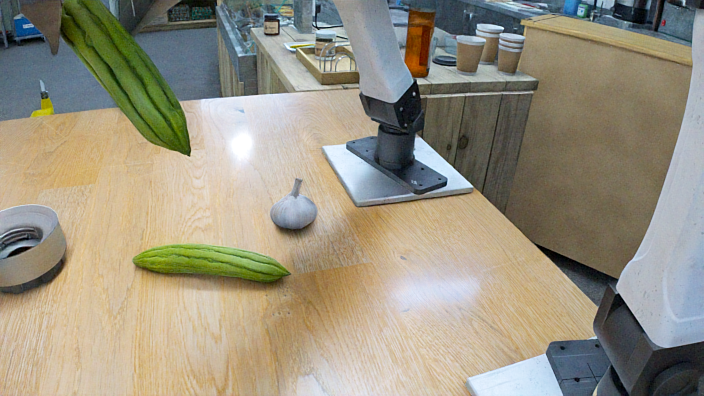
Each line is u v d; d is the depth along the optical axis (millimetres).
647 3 2437
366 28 572
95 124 931
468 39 1419
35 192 680
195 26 6573
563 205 1881
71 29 251
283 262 565
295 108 1039
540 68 1742
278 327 471
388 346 454
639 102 1532
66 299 482
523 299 518
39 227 531
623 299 299
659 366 258
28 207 543
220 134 898
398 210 679
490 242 616
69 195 677
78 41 252
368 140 844
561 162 1823
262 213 658
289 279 538
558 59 1680
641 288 269
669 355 253
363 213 669
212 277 534
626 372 276
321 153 838
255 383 408
